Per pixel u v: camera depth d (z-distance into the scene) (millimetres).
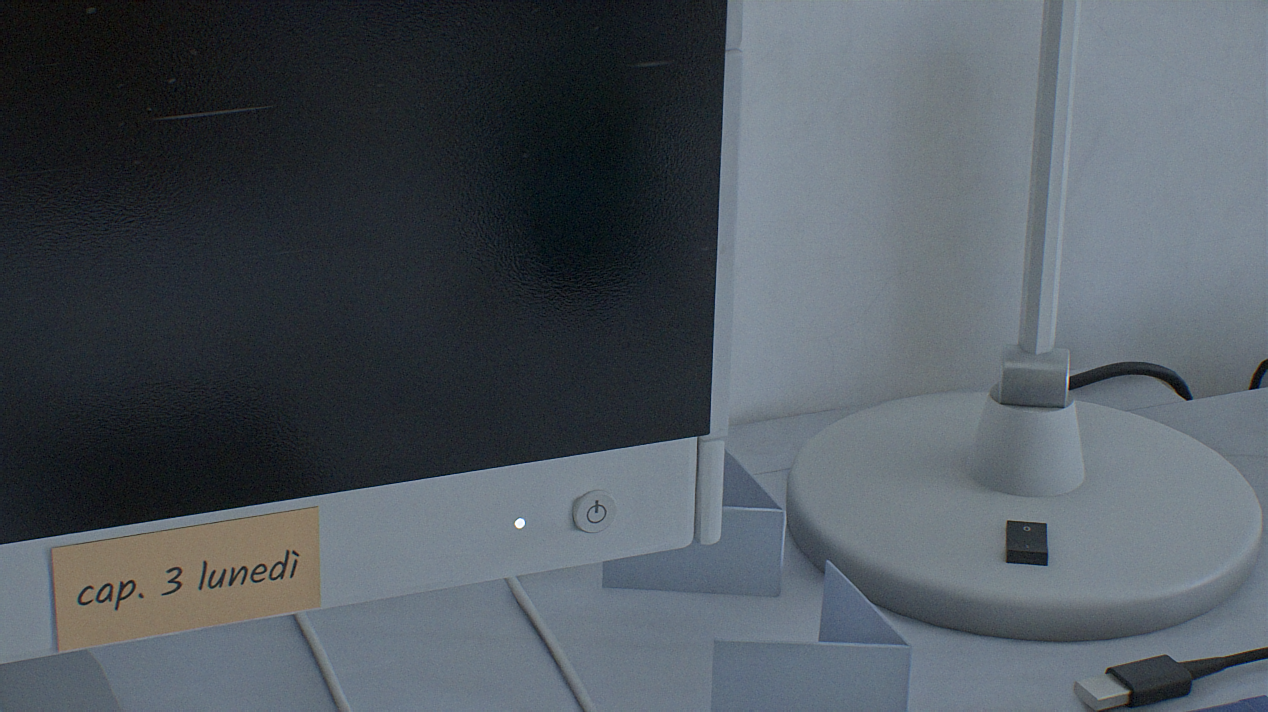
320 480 733
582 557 776
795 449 1006
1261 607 907
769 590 903
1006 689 854
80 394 697
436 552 757
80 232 680
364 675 852
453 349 733
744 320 1009
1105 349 1082
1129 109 1042
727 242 755
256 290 705
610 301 746
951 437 971
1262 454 1013
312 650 861
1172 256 1078
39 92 663
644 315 752
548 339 743
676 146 736
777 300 1011
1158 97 1046
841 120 993
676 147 736
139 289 692
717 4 724
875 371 1041
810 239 1007
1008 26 1006
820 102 986
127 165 678
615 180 732
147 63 670
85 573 717
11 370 687
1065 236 1053
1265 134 1073
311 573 743
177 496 718
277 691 842
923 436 973
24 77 660
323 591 747
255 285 704
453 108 706
